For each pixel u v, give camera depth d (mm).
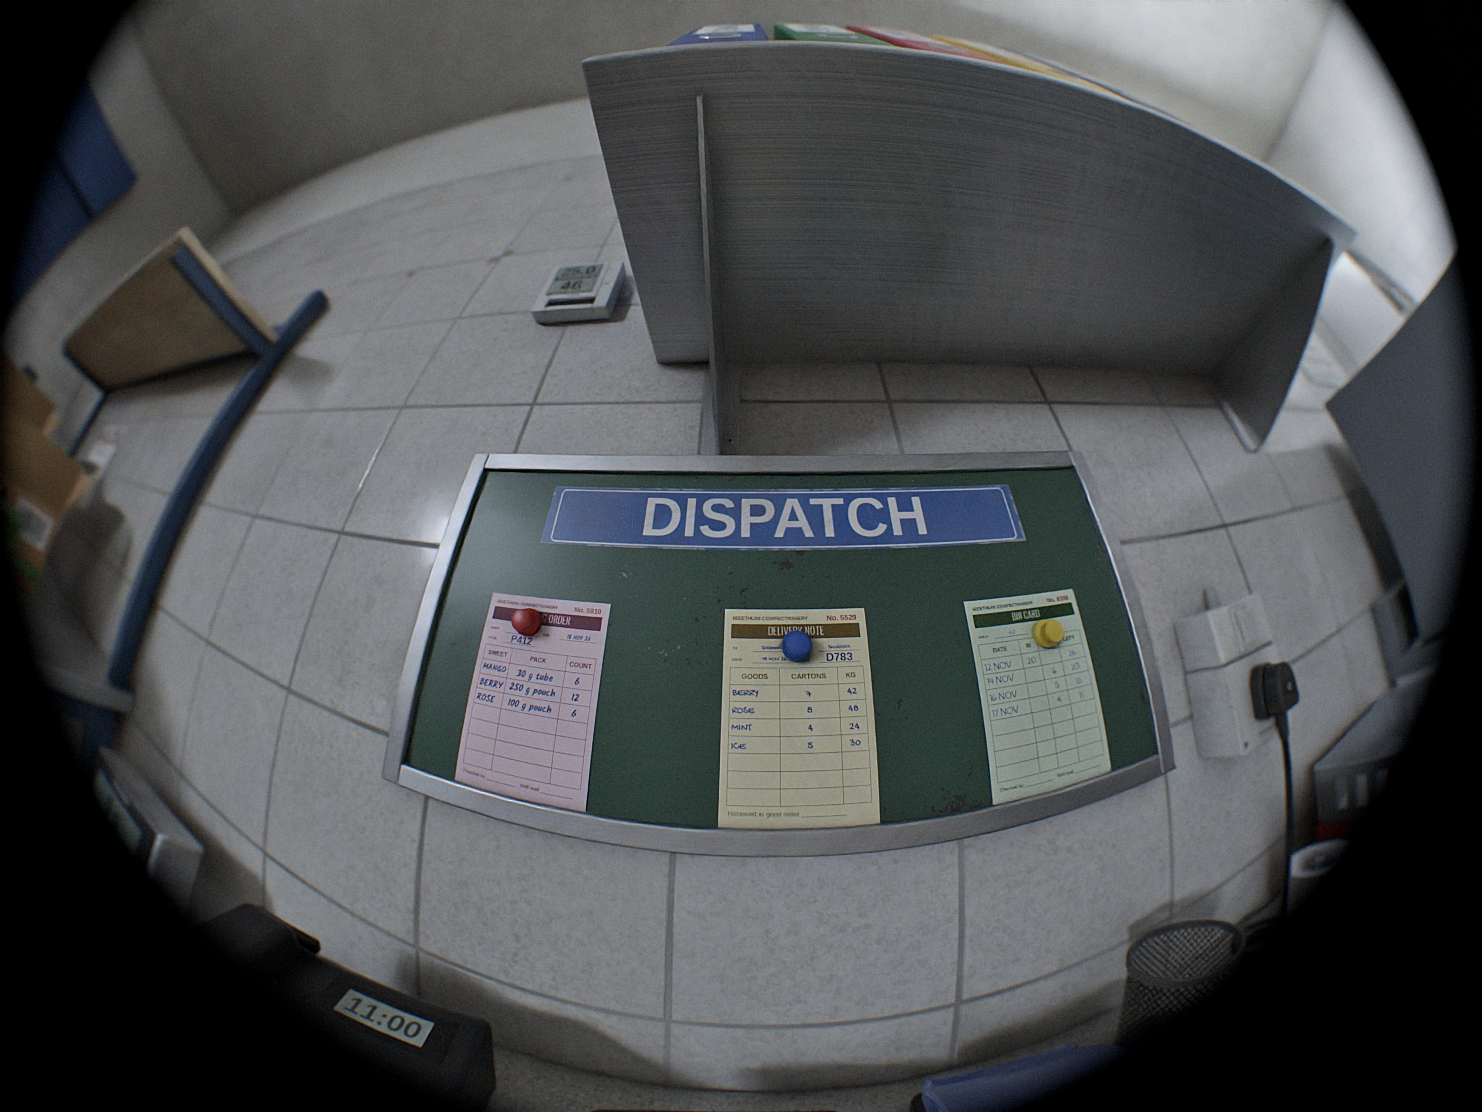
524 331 507
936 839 180
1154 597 268
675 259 340
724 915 173
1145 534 304
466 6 1108
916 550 302
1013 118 222
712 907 176
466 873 177
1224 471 331
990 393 413
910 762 215
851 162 265
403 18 1077
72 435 510
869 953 149
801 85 223
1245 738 147
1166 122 190
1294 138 924
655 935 163
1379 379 198
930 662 253
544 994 127
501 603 287
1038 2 1030
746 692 249
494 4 1127
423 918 148
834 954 152
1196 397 399
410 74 1296
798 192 287
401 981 106
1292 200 190
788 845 187
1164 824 157
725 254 335
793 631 267
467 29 1191
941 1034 97
